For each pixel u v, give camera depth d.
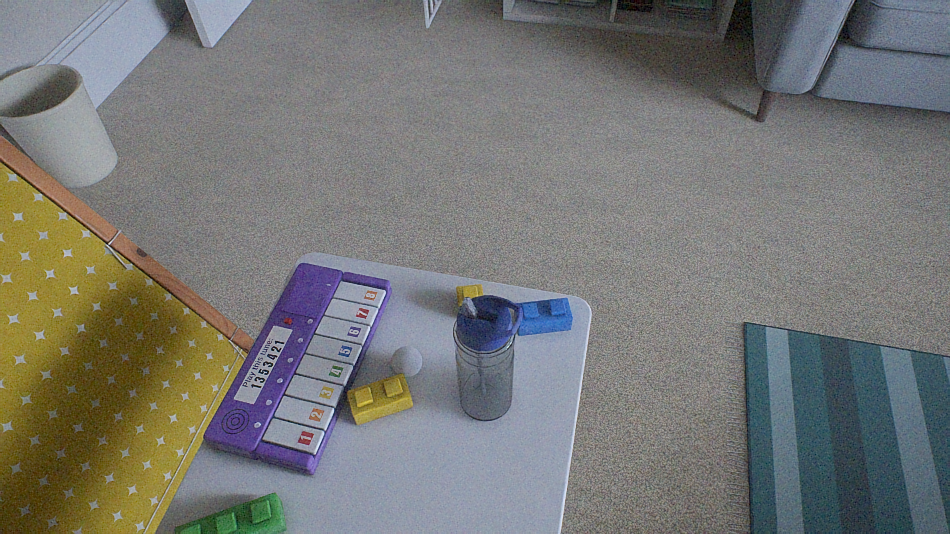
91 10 1.997
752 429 1.316
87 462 1.045
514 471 0.813
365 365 0.914
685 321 1.492
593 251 1.631
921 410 1.332
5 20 1.723
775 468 1.264
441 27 2.302
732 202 1.726
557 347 0.925
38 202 1.038
